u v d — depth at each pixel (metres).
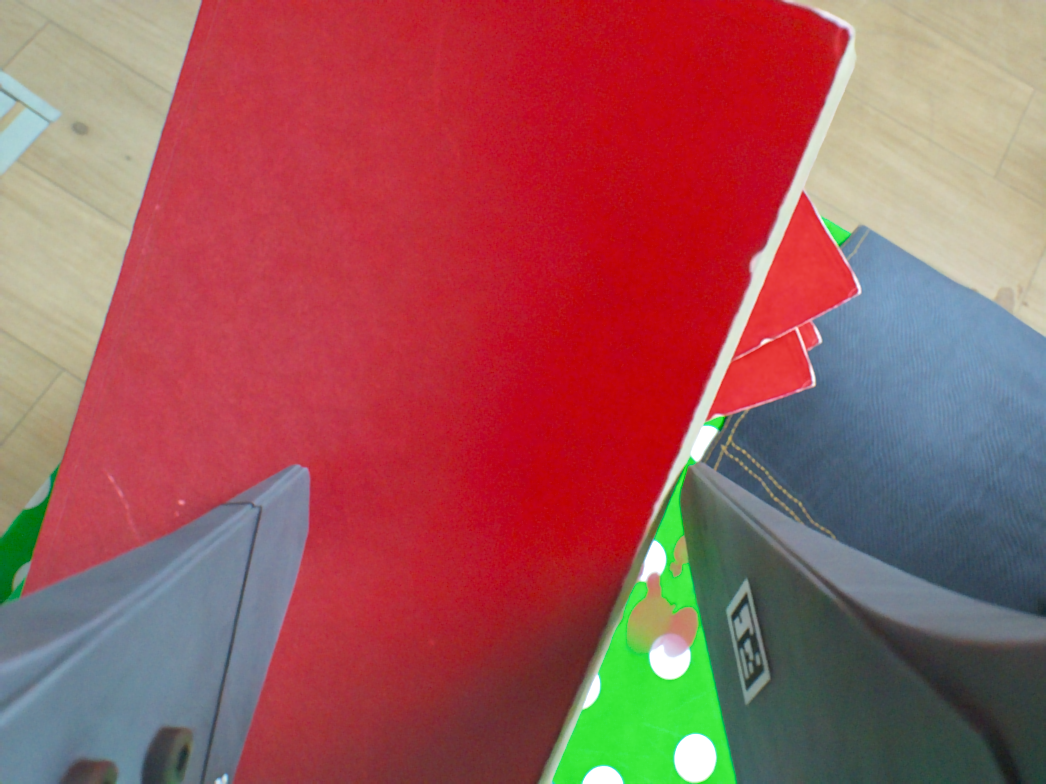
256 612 0.113
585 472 0.124
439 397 0.130
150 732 0.083
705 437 0.359
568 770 0.316
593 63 0.121
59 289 1.050
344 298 0.134
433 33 0.129
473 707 0.130
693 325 0.118
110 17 1.164
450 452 0.130
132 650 0.077
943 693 0.065
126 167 1.106
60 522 0.153
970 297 0.393
